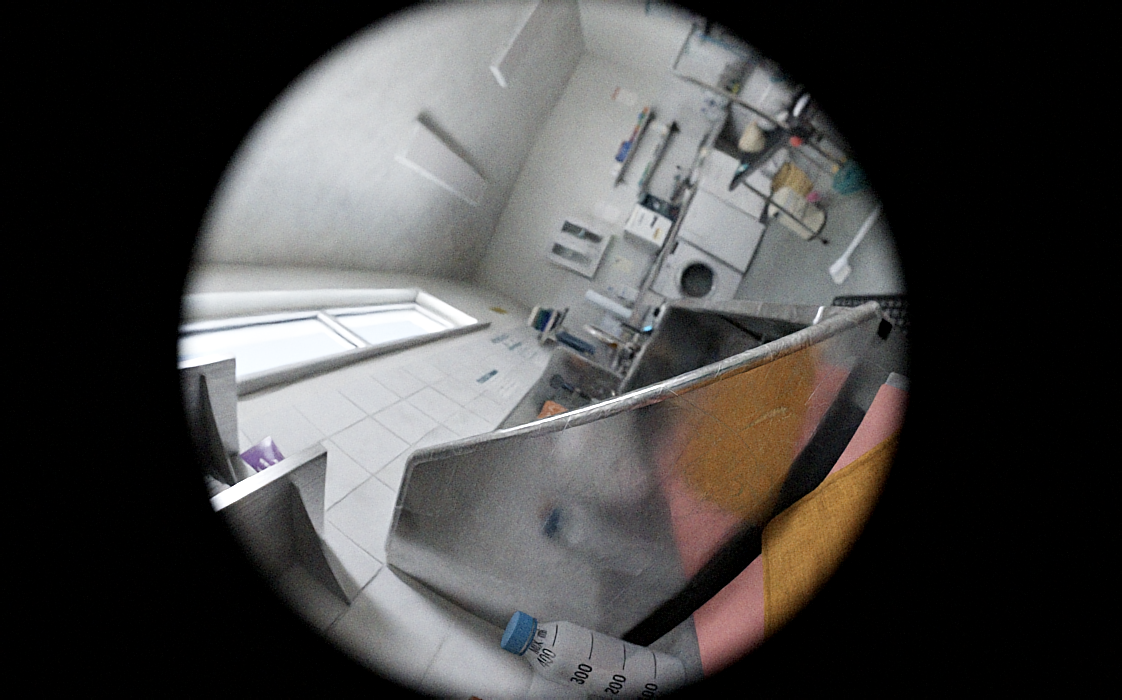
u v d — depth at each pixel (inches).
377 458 23.63
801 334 8.68
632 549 11.43
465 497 12.76
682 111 113.56
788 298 67.04
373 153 59.09
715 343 48.83
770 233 91.66
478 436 12.16
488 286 149.60
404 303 79.27
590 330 48.12
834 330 8.19
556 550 12.25
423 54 52.11
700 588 11.09
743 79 70.75
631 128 121.07
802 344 8.59
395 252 87.06
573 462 11.27
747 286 96.81
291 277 48.56
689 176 118.75
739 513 10.13
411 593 14.51
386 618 12.30
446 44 55.23
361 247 72.48
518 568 12.97
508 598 13.63
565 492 11.58
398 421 29.70
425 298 84.48
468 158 94.49
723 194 97.90
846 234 48.79
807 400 8.89
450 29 52.69
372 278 74.00
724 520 10.32
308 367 28.00
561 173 132.30
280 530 10.32
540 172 134.26
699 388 9.78
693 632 9.43
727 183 96.66
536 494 11.89
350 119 47.97
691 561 10.94
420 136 66.61
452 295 98.06
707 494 10.31
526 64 87.63
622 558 11.62
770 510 9.81
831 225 55.45
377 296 68.30
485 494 12.47
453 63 61.56
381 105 52.47
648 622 12.07
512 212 140.63
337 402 27.05
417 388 37.40
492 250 146.03
